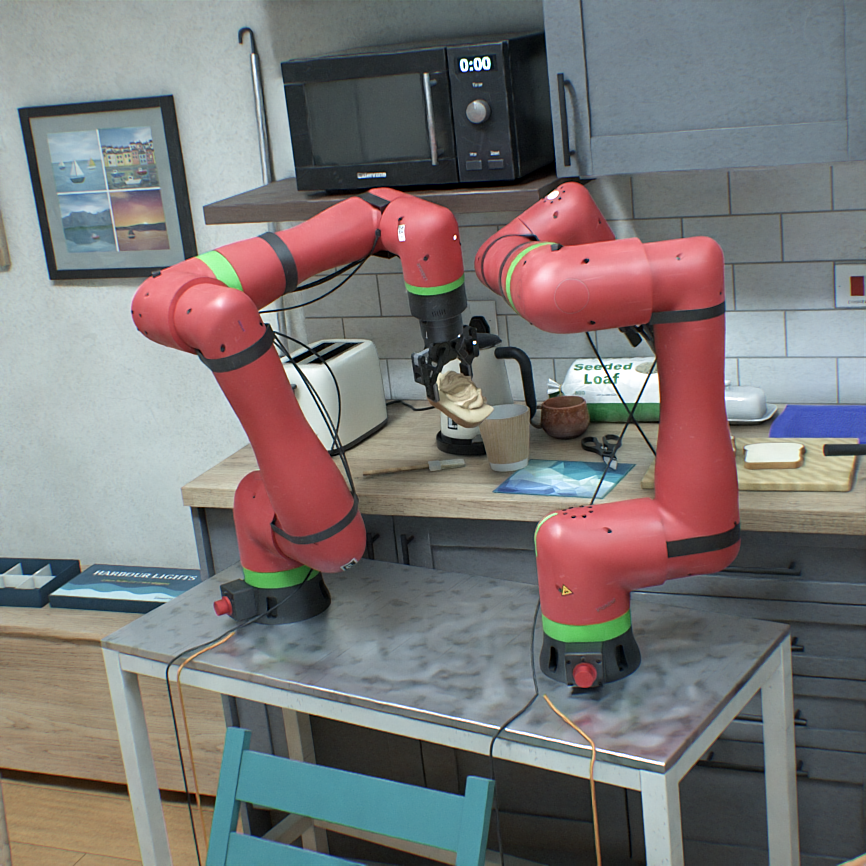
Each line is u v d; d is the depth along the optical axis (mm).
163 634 2546
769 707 2343
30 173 3564
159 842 2662
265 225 3387
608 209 3053
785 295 2967
